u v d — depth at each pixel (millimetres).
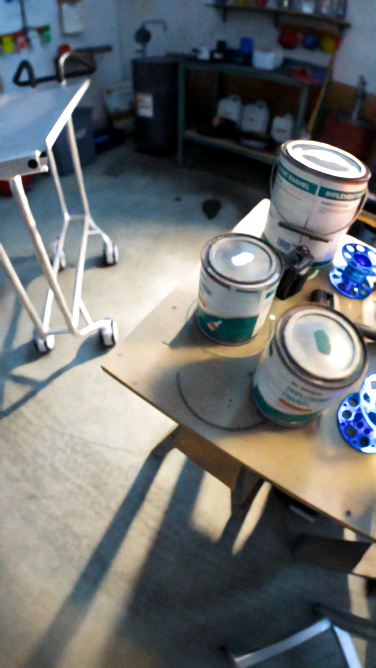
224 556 835
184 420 378
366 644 583
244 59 1587
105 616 712
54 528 880
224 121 2152
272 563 812
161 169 2315
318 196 422
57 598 736
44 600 727
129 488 974
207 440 364
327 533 855
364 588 716
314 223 461
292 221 482
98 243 1737
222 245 392
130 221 1865
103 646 647
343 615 556
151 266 1612
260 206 667
